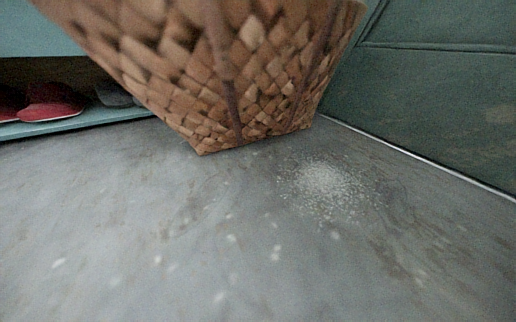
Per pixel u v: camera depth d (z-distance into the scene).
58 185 0.237
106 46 0.115
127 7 0.094
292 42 0.150
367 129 0.382
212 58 0.134
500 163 0.227
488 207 0.224
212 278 0.150
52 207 0.207
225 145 0.298
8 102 0.344
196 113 0.195
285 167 0.283
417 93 0.262
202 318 0.128
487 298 0.143
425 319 0.131
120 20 0.100
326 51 0.186
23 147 0.313
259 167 0.282
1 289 0.140
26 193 0.224
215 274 0.152
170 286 0.144
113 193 0.228
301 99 0.256
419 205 0.224
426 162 0.304
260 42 0.137
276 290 0.144
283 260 0.164
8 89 0.387
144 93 0.161
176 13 0.101
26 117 0.306
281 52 0.155
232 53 0.136
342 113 0.419
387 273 0.157
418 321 0.130
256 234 0.185
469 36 0.197
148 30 0.106
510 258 0.170
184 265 0.158
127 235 0.180
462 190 0.249
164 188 0.237
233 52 0.136
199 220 0.197
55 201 0.214
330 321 0.129
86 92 0.500
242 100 0.196
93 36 0.109
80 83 0.474
